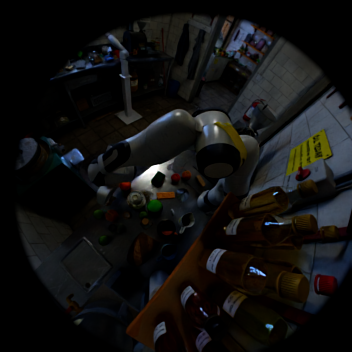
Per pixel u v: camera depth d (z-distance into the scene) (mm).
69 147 1452
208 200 716
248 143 293
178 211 774
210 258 230
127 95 1615
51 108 1330
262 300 209
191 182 888
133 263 534
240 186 436
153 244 589
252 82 1725
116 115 1917
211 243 312
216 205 716
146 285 558
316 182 254
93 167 341
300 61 1122
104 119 1821
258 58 3036
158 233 652
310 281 171
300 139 627
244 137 303
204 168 254
